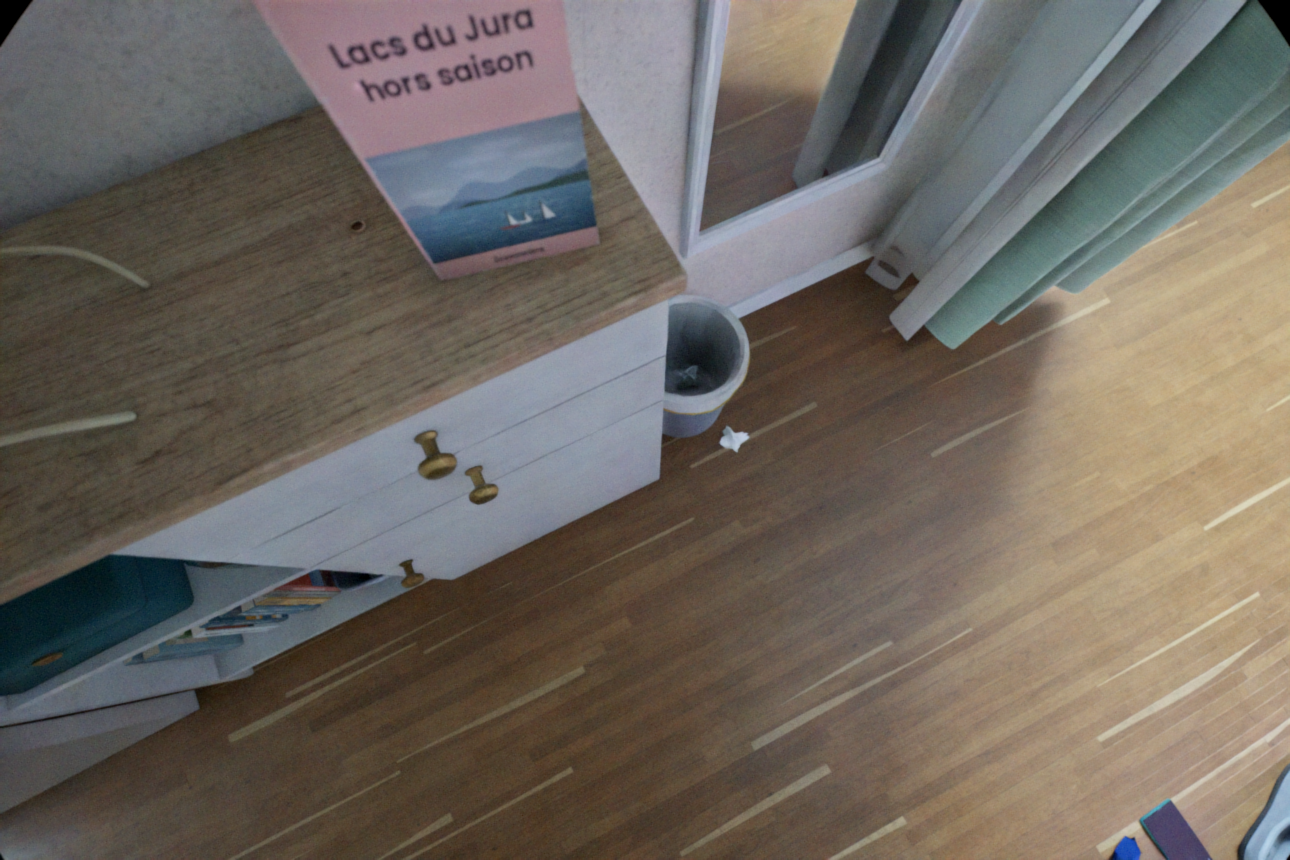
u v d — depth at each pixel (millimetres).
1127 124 687
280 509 444
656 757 1020
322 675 1073
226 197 413
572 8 474
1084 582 1086
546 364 432
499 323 379
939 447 1167
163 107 403
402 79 246
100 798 1023
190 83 397
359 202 409
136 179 420
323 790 1018
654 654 1069
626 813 996
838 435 1180
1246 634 1052
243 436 361
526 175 317
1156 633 1057
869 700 1037
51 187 414
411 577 751
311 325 382
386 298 386
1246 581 1079
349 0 213
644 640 1076
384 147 277
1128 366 1206
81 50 352
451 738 1037
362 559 666
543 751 1027
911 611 1079
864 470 1158
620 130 620
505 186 321
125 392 372
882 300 1265
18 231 410
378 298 387
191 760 1037
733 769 1011
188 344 380
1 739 729
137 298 391
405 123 267
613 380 526
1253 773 988
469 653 1077
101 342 382
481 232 352
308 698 1062
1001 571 1095
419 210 322
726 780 1006
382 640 1088
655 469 990
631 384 556
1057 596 1080
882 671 1050
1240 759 995
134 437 363
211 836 1002
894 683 1044
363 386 368
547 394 484
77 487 354
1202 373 1198
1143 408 1180
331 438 361
